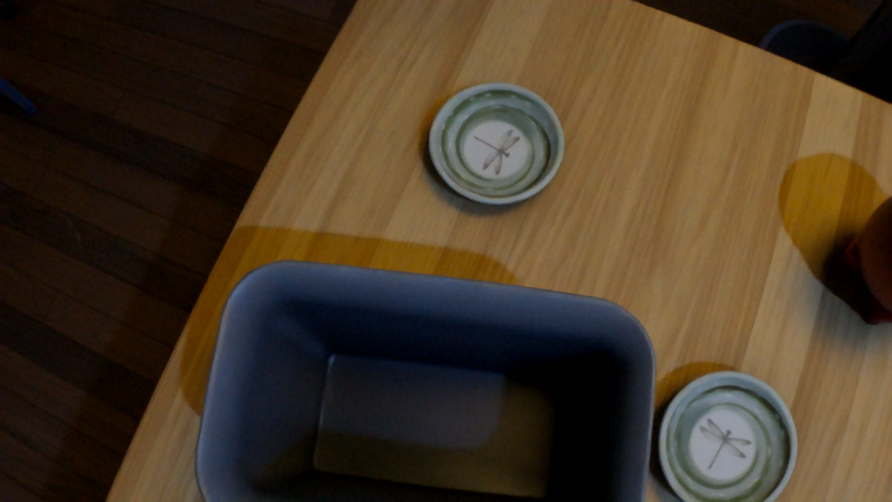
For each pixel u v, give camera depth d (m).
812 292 0.455
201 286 1.376
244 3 1.563
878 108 0.492
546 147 0.478
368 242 0.478
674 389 0.442
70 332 1.361
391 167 0.493
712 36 0.513
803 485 0.420
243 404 0.329
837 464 0.422
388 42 0.522
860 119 0.490
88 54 1.550
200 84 1.507
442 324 0.344
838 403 0.433
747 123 0.492
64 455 1.292
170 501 0.435
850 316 0.449
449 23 0.524
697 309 0.456
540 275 0.467
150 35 1.554
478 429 0.437
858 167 0.479
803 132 0.488
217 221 1.413
